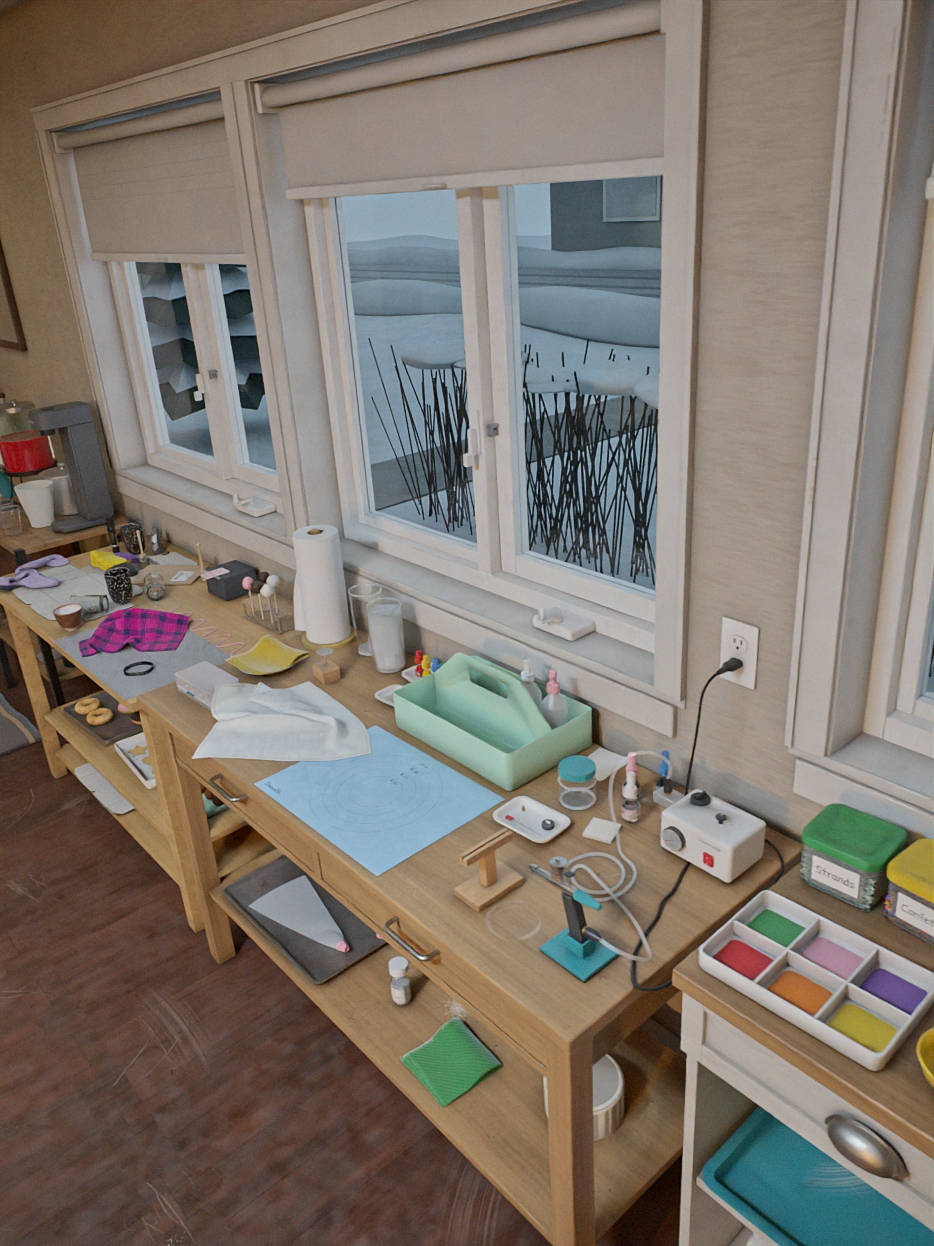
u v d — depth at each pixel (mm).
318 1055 2265
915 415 1373
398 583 2346
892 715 1564
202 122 2475
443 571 2377
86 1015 2424
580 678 1930
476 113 1749
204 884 2449
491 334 2025
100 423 3505
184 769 2316
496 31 1687
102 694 3433
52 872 2960
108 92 2663
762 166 1319
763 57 1271
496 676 1916
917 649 1517
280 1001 2425
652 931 1453
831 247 1264
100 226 3131
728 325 1437
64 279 3377
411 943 1634
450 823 1729
